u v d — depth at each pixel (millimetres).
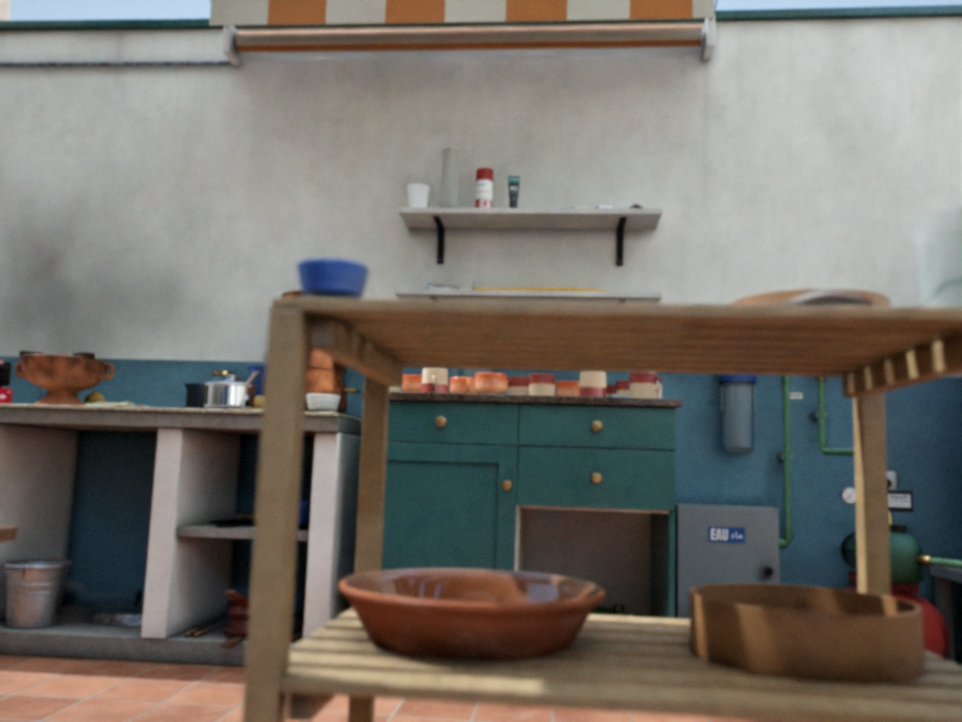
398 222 3333
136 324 3374
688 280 3203
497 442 2652
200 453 2902
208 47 3501
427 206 3331
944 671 1154
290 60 3462
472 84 3380
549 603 1095
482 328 1127
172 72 3501
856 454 1491
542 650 1128
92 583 3254
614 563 3080
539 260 3263
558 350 1307
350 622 1346
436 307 1025
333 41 3342
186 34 3517
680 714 941
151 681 2440
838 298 1015
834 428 3087
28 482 3023
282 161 3409
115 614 2875
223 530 2720
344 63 3439
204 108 3468
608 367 1498
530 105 3347
